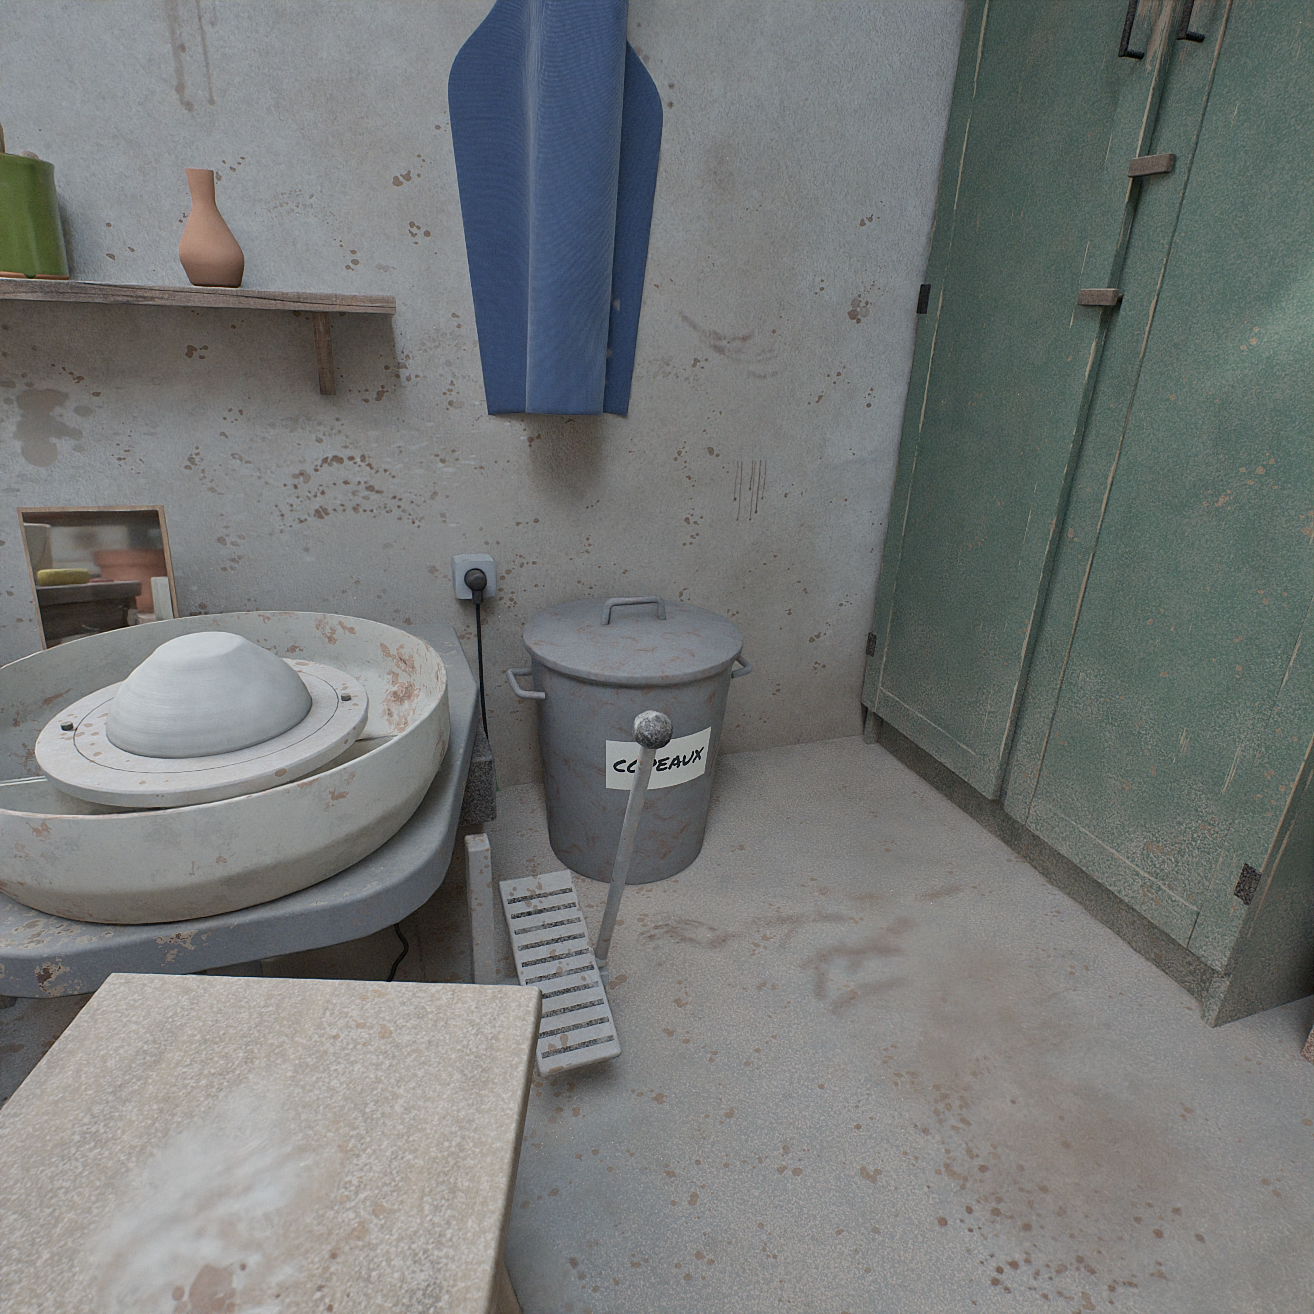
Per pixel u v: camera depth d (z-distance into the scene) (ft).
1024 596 4.608
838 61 4.566
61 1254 1.355
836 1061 3.616
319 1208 1.441
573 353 4.209
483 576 4.758
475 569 4.794
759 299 4.908
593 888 4.619
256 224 3.950
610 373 4.766
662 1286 2.755
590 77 3.841
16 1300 1.292
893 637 5.793
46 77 3.515
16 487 4.012
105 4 3.494
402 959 4.064
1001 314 4.598
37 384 3.892
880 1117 3.372
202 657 2.628
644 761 2.630
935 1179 3.139
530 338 4.181
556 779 4.546
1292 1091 3.572
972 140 4.676
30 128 3.557
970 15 4.577
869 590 5.965
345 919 2.499
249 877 2.287
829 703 6.226
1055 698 4.473
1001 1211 3.036
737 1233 2.924
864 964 4.165
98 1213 1.418
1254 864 3.544
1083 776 4.370
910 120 4.820
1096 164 3.958
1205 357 3.555
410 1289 1.329
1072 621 4.318
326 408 4.342
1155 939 4.228
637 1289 2.744
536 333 4.152
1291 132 3.165
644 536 5.218
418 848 2.719
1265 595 3.416
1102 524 4.115
